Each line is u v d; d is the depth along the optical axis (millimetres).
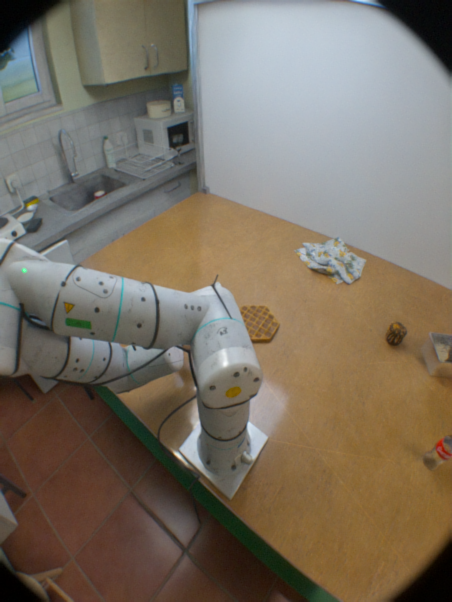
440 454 650
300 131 1333
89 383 597
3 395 1817
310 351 1003
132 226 1944
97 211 1634
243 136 1551
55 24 1436
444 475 686
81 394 1835
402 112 1010
